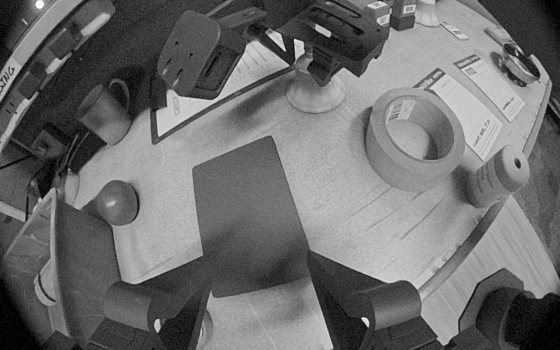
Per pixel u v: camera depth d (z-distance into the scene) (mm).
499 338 143
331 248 196
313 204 220
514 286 217
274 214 210
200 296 91
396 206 202
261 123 279
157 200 255
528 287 203
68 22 98
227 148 271
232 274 192
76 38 105
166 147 293
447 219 182
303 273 179
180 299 69
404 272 170
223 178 241
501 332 147
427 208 193
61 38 92
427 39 314
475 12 366
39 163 337
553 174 790
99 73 336
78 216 185
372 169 225
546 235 652
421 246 178
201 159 271
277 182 224
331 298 95
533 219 747
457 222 177
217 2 381
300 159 245
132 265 218
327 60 152
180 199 250
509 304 166
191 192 251
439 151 211
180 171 269
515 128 202
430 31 326
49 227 175
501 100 225
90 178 307
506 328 147
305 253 187
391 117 235
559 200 692
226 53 109
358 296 63
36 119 272
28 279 171
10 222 364
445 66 276
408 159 175
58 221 146
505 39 272
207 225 221
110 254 214
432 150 220
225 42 99
